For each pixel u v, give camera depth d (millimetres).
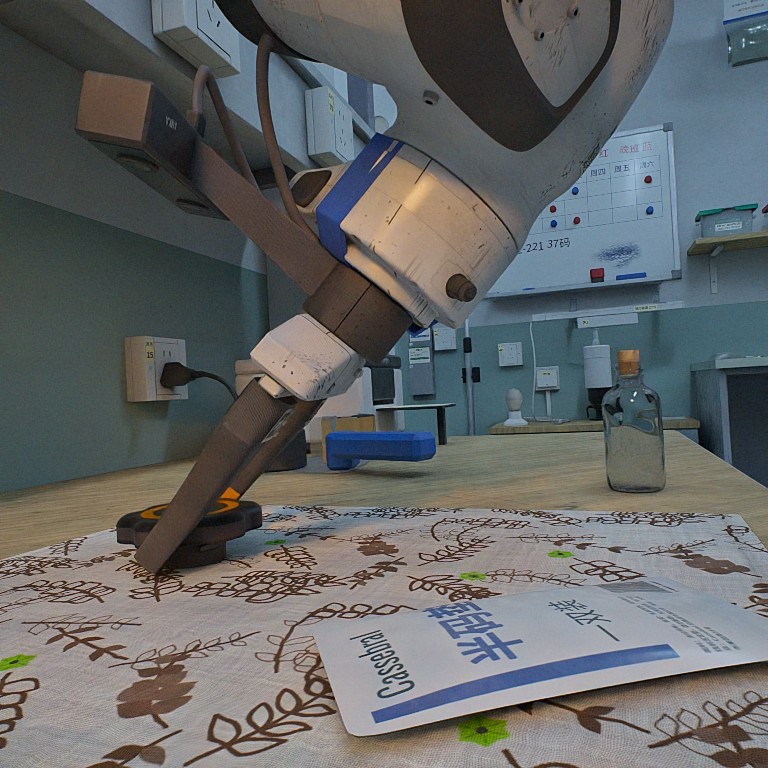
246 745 145
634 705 153
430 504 438
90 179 794
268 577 279
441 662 159
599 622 174
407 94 254
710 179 2182
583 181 2306
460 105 229
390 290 280
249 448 251
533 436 961
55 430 719
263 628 217
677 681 164
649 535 316
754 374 2134
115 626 228
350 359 270
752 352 2142
